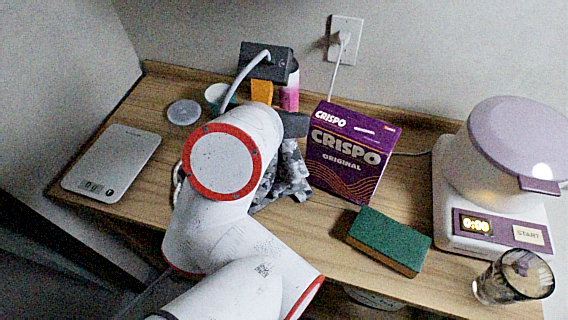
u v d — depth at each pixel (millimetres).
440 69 727
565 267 776
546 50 629
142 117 886
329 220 701
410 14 649
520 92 715
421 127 855
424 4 626
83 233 937
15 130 681
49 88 733
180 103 881
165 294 1415
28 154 720
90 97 850
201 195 323
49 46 711
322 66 815
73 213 884
